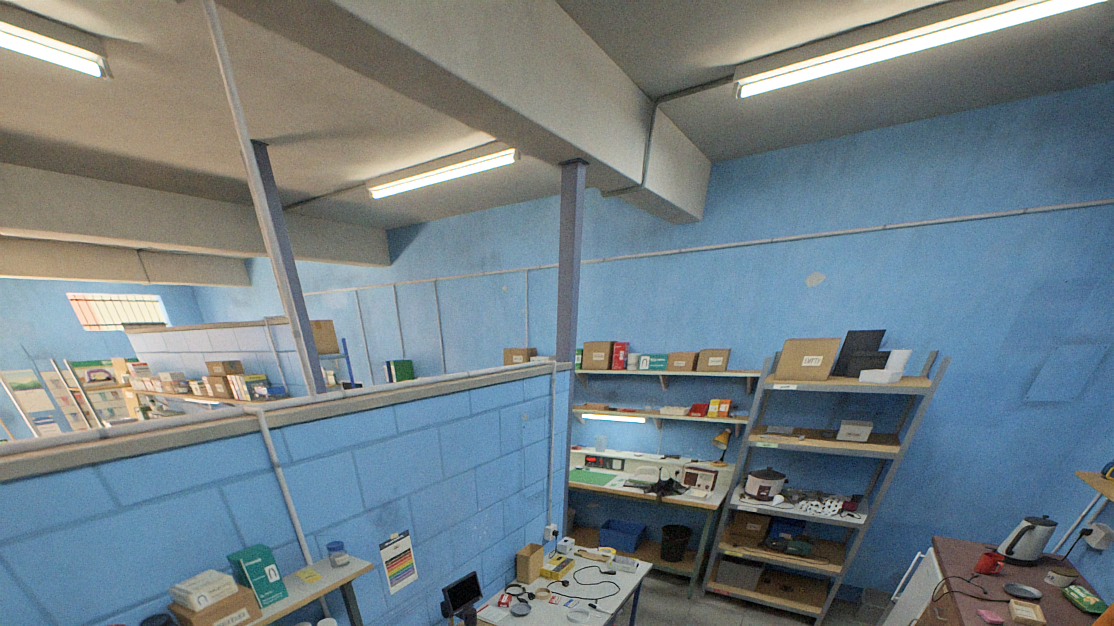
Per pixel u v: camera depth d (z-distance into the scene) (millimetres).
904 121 2288
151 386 3764
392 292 4572
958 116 2209
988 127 2177
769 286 2918
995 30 1565
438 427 1540
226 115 1945
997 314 2447
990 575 2130
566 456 2455
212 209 3131
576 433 4201
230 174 2651
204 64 1577
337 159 2487
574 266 1952
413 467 1498
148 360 3949
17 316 5184
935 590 2251
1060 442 2548
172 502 942
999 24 1389
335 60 1057
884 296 2651
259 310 5867
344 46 1006
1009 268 2349
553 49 1387
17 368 5304
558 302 2053
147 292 6062
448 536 1772
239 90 1753
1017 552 2186
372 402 1268
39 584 806
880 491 2673
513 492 2085
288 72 1646
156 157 2362
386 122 2071
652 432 3803
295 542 1213
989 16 1488
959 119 2212
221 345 3204
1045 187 2171
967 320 2518
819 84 1885
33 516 773
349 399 1236
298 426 1120
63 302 5450
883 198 2470
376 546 1466
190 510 975
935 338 2620
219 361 3059
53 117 1903
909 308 2619
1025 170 2179
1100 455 2284
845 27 1515
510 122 1414
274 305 5658
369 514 1400
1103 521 2093
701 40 1555
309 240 3723
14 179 2396
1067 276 2261
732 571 3526
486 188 3114
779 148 2588
